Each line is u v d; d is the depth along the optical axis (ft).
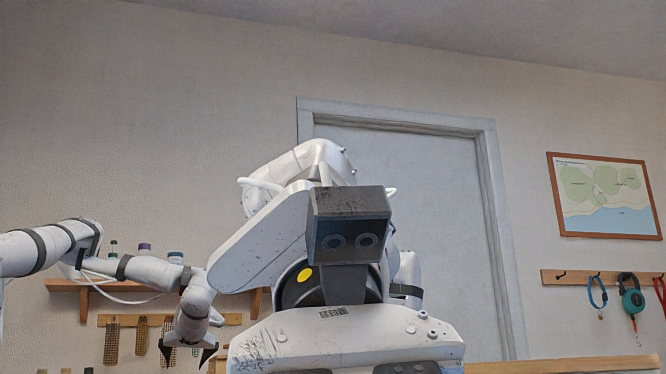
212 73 8.350
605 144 10.293
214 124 8.104
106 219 7.244
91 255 4.539
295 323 1.105
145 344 6.792
